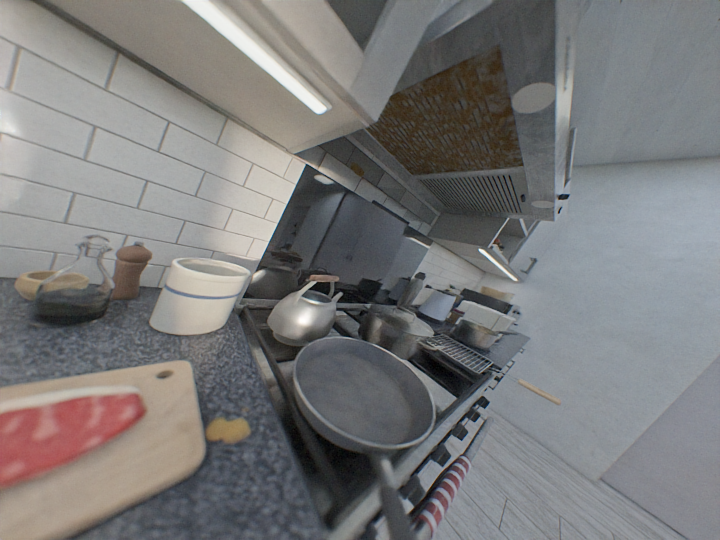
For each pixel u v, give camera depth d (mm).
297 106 315
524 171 503
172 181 423
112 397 199
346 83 248
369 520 279
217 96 365
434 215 1045
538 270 1759
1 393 187
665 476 1179
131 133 364
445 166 603
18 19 268
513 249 1157
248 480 193
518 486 1081
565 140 411
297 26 200
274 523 171
